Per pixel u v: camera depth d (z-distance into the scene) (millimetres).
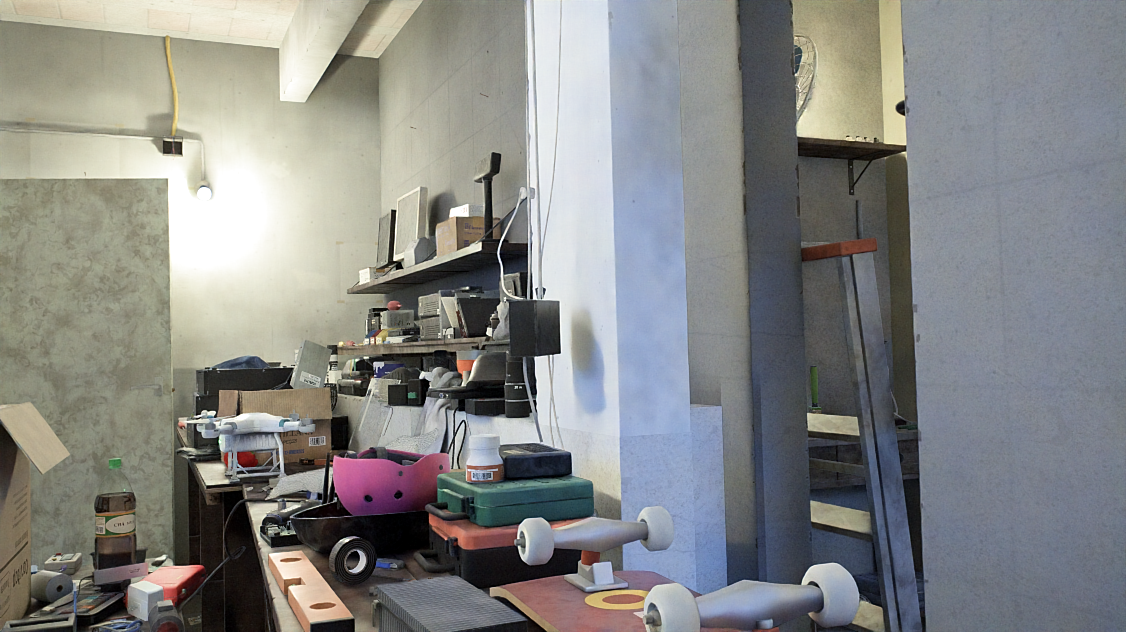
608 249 1615
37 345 4731
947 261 1662
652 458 1608
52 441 2311
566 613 1042
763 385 2209
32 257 4744
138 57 5075
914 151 1730
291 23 4935
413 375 2903
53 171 4889
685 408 1638
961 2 1628
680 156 1656
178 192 5126
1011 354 1541
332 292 5434
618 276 1597
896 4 3685
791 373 2242
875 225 3716
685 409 1638
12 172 4814
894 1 3695
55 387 4733
